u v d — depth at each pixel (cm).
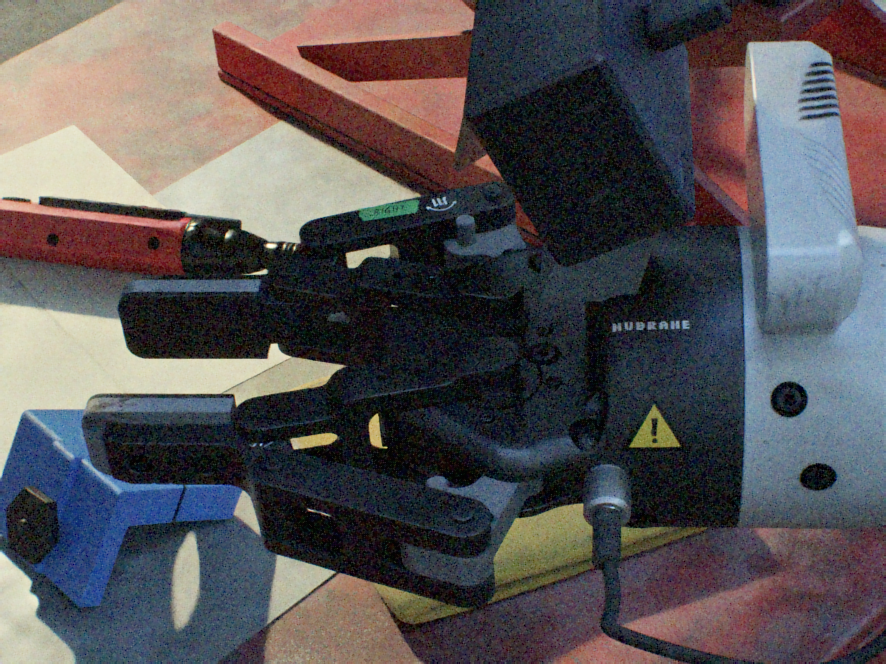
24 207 89.9
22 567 75.9
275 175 95.4
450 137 91.4
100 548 72.5
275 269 48.8
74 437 74.9
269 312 48.7
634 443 43.0
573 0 38.7
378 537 42.3
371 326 48.1
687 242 44.4
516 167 38.5
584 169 38.4
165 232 87.9
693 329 42.8
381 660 71.0
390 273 47.5
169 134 99.1
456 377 44.1
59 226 89.2
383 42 93.3
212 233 87.7
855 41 93.7
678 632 71.0
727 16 40.0
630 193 38.7
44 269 90.8
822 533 74.3
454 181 91.6
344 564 43.5
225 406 45.0
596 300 43.5
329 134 97.5
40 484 74.4
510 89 37.4
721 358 42.6
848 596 71.8
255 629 72.5
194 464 45.3
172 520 74.9
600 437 43.5
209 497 75.5
